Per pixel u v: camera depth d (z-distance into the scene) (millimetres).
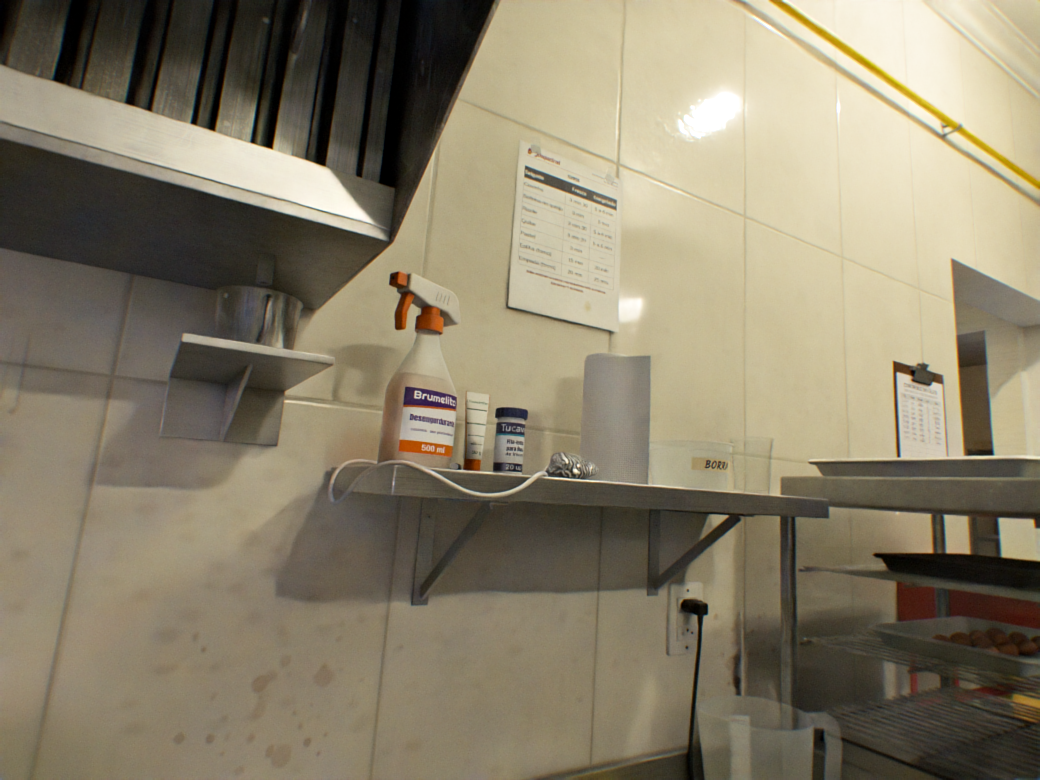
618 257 1041
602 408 857
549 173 987
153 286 678
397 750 752
